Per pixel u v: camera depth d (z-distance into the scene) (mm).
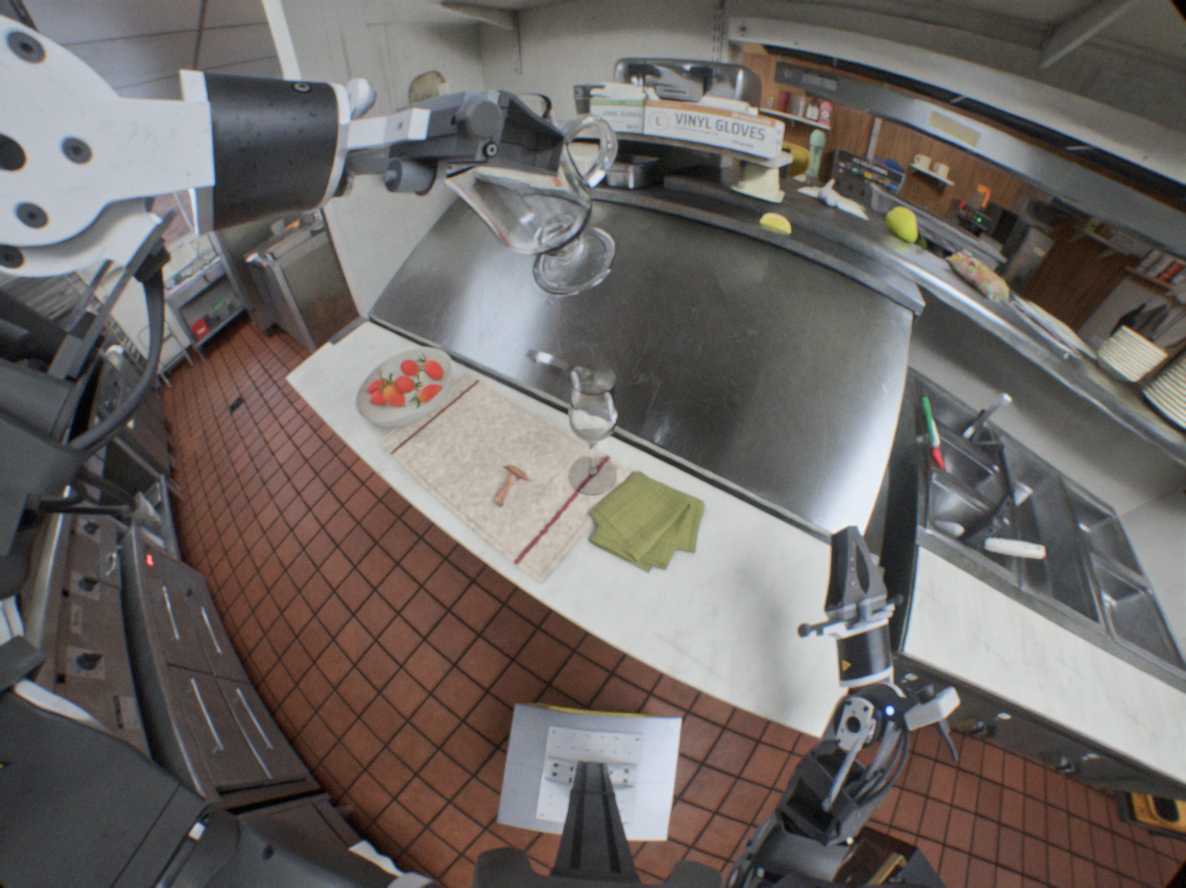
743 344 541
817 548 441
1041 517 512
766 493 478
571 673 1118
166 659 506
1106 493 425
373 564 1353
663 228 640
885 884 69
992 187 1213
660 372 565
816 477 462
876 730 178
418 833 674
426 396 591
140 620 520
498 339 663
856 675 221
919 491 536
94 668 297
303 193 87
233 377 2270
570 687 1086
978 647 322
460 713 1006
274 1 282
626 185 665
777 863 149
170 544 1030
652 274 616
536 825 485
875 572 279
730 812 734
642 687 1079
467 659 1139
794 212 575
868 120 1547
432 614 1240
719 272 584
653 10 496
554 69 751
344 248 871
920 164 1430
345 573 1316
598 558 452
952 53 244
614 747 607
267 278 1705
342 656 1087
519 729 641
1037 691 238
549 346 629
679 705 1027
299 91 60
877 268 506
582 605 414
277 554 1336
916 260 487
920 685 434
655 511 468
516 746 614
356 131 76
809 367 503
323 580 1284
